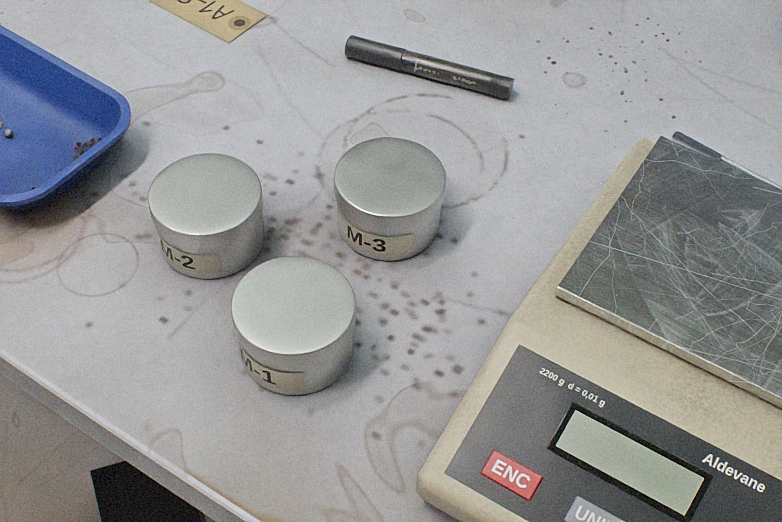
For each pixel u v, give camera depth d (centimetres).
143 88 78.3
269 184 72.0
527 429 53.6
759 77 80.9
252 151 74.1
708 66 81.6
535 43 82.8
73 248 67.8
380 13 84.9
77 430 128.4
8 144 73.6
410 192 65.1
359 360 62.5
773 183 72.6
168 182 65.3
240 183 65.3
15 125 74.9
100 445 127.1
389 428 59.5
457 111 77.3
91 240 68.3
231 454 58.2
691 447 51.6
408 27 83.8
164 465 57.7
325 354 57.9
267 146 74.4
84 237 68.5
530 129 76.2
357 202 64.5
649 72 80.8
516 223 70.1
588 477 52.1
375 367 62.2
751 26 85.3
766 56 82.7
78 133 74.4
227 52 81.3
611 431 52.6
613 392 53.4
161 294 65.5
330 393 61.0
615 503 51.4
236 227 63.1
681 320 54.9
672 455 51.6
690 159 62.9
